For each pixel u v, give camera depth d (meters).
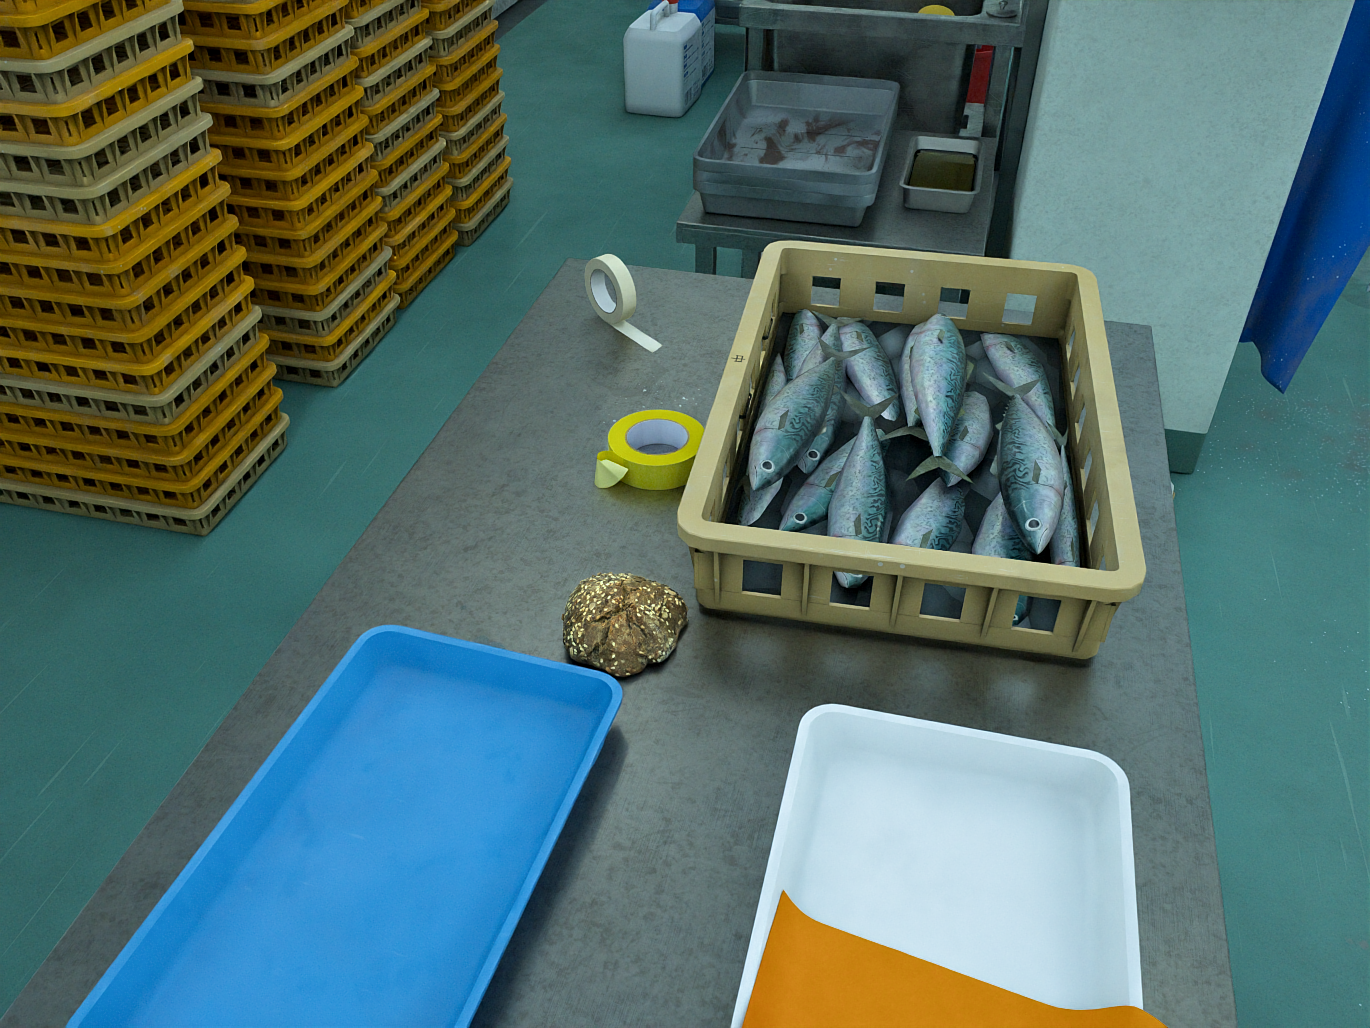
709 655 1.031
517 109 4.573
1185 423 2.590
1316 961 1.721
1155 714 0.977
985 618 1.007
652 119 4.487
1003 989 0.749
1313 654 2.221
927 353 1.278
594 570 1.121
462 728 0.962
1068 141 2.282
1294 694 2.140
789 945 0.765
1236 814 1.929
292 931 0.815
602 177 4.039
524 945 0.809
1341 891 1.814
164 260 2.222
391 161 3.041
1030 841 0.839
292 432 2.807
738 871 0.856
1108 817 0.831
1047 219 2.386
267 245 2.740
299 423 2.838
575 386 1.381
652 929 0.819
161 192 2.158
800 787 0.845
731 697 0.992
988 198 2.378
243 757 0.940
